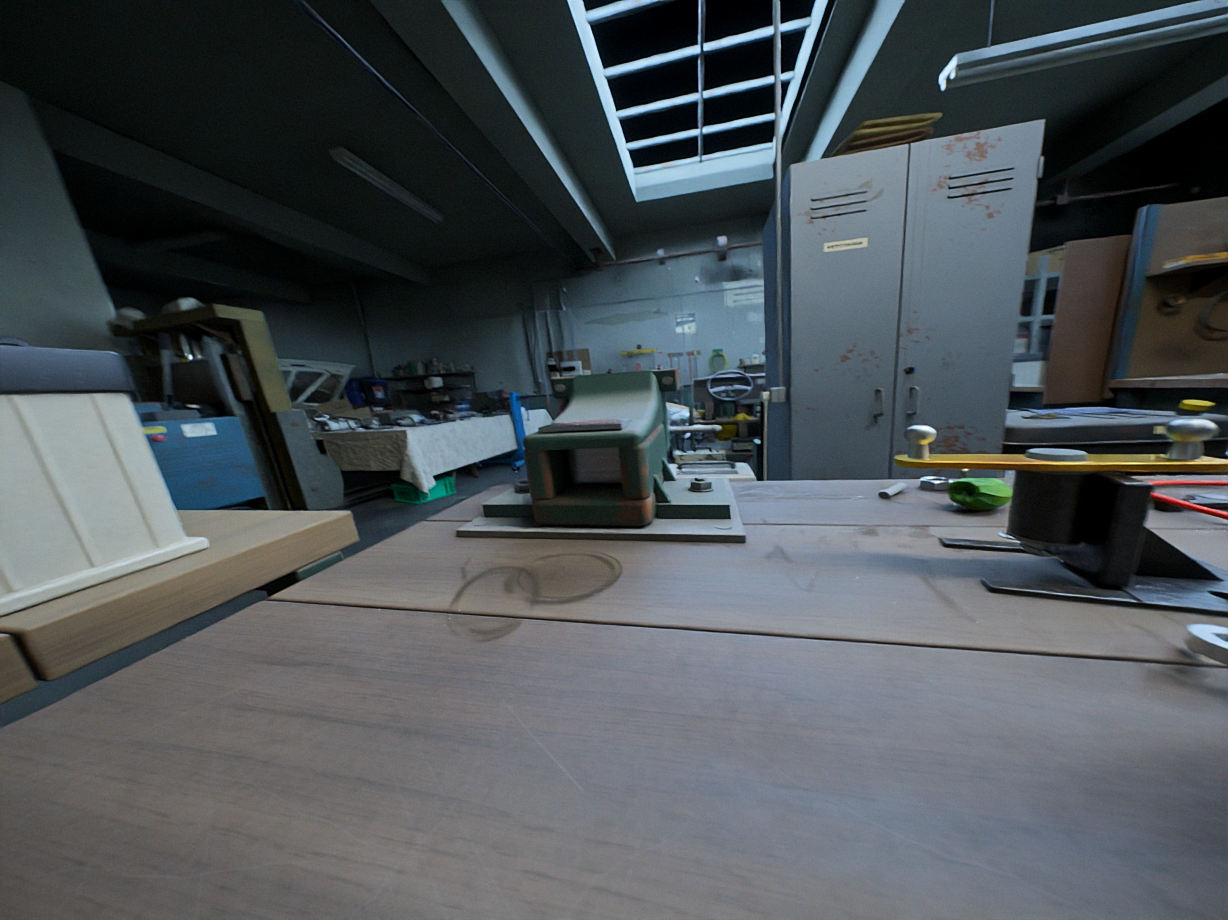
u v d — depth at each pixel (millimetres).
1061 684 127
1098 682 127
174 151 3024
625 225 4937
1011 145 997
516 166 3021
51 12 1954
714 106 3352
